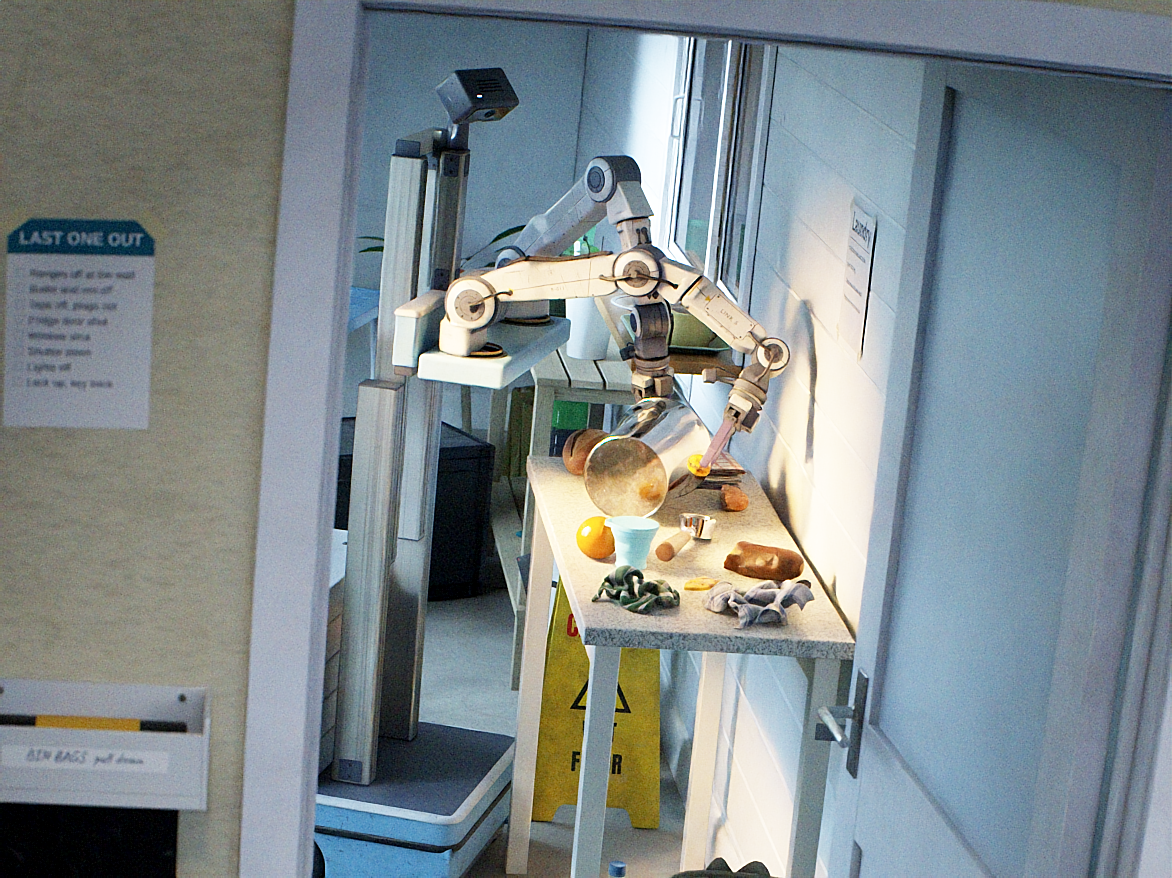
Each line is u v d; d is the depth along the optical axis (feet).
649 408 18.355
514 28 30.781
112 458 9.471
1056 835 10.968
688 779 21.742
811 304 18.144
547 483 18.738
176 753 9.556
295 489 9.554
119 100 9.031
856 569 16.564
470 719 23.206
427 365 18.095
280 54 9.054
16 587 9.584
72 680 9.725
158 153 9.115
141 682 9.773
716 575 17.133
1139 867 10.517
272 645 9.743
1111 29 9.352
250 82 9.074
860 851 13.654
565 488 18.664
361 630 19.111
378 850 19.268
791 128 19.037
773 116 19.709
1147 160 10.083
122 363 9.349
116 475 9.494
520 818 20.141
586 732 16.229
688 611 16.391
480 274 18.069
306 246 9.255
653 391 18.654
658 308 18.401
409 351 18.134
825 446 17.553
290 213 9.207
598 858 16.496
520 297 17.983
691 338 20.666
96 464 9.470
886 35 9.262
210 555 9.645
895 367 13.054
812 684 16.303
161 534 9.593
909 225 12.860
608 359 23.794
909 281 12.856
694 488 18.573
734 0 9.150
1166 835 10.481
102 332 9.302
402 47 30.684
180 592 9.677
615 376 23.206
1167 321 10.229
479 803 19.650
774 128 19.666
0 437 9.386
